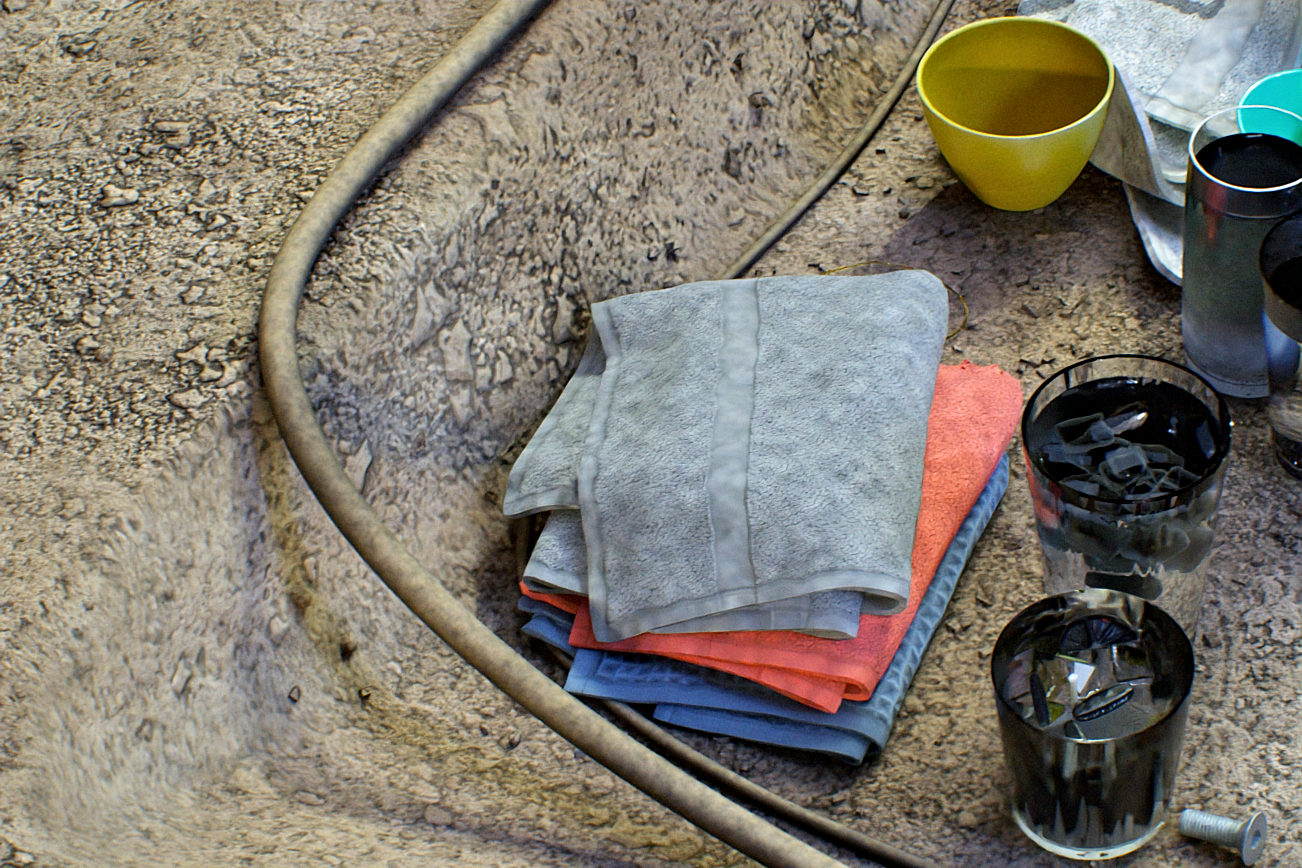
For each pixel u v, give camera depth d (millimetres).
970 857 1304
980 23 1590
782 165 1621
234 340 1367
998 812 1320
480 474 1456
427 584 1320
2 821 1185
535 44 1498
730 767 1352
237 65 1501
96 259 1407
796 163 1625
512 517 1428
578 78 1509
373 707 1385
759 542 1350
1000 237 1577
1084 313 1535
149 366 1359
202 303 1385
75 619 1266
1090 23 1632
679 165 1572
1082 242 1571
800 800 1335
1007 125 1618
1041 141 1524
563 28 1507
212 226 1420
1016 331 1529
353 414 1391
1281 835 1292
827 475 1358
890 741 1353
